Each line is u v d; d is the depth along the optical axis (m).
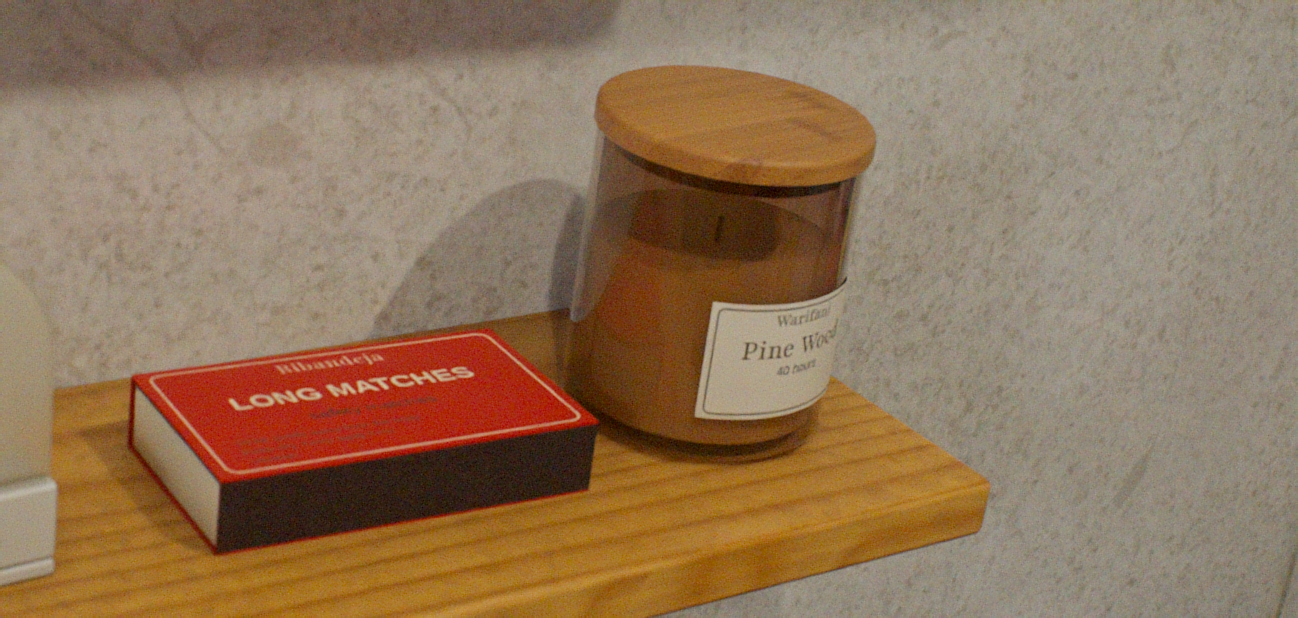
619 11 0.735
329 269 0.709
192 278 0.682
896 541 0.678
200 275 0.683
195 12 0.647
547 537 0.627
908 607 0.945
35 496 0.561
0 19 0.613
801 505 0.663
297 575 0.591
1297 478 1.082
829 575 0.907
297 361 0.653
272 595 0.580
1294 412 1.057
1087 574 1.011
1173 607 1.063
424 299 0.735
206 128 0.664
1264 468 1.061
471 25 0.704
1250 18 0.923
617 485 0.659
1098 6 0.866
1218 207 0.960
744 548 0.640
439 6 0.694
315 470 0.600
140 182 0.658
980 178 0.866
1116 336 0.954
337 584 0.590
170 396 0.623
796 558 0.655
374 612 0.580
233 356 0.701
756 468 0.680
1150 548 1.032
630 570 0.618
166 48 0.646
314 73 0.678
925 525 0.683
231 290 0.691
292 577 0.590
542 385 0.661
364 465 0.608
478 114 0.719
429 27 0.695
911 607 0.946
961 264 0.879
